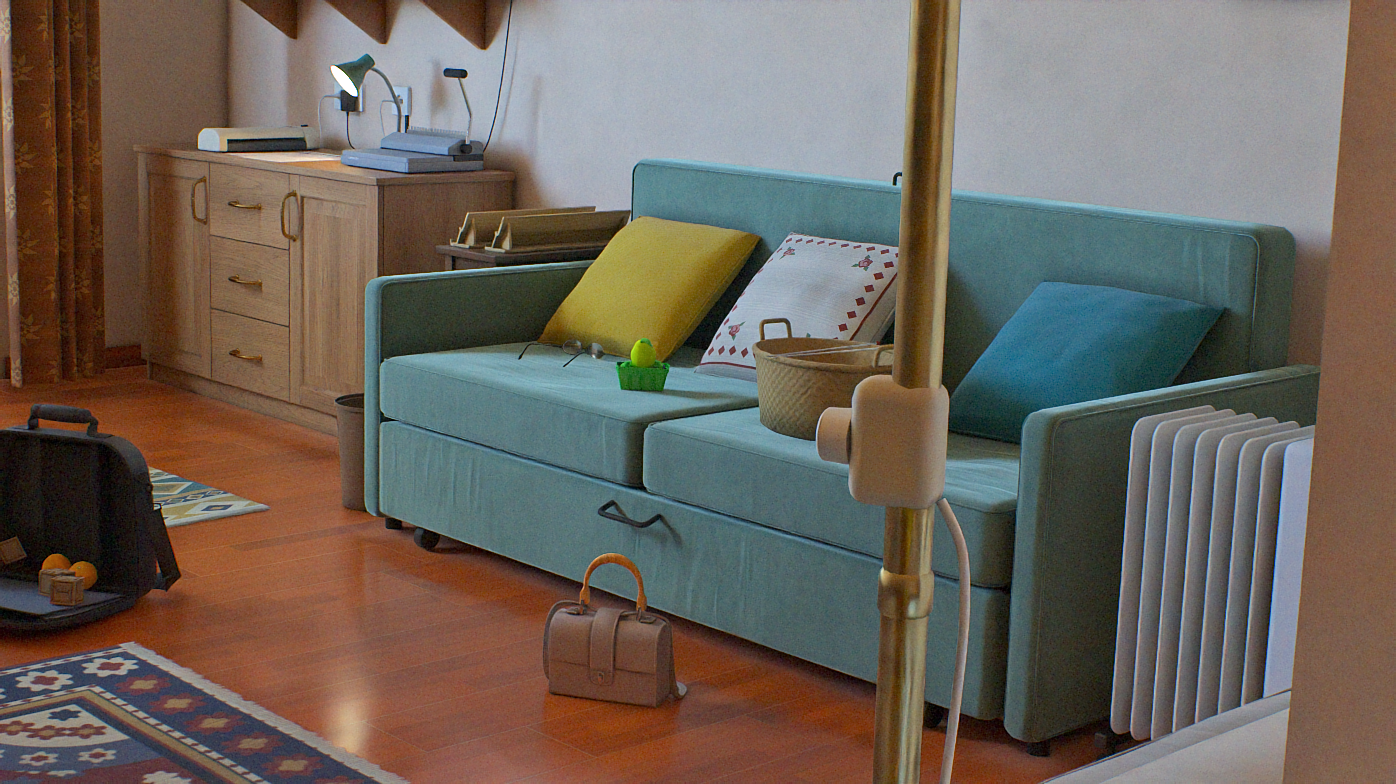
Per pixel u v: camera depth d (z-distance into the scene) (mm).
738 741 3523
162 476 5278
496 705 3663
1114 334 3874
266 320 6013
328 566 4522
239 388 6229
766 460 3802
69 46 6132
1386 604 700
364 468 4828
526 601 4308
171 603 4207
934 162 767
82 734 3427
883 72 4804
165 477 5268
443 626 4117
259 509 5003
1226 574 3235
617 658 3675
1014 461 3764
